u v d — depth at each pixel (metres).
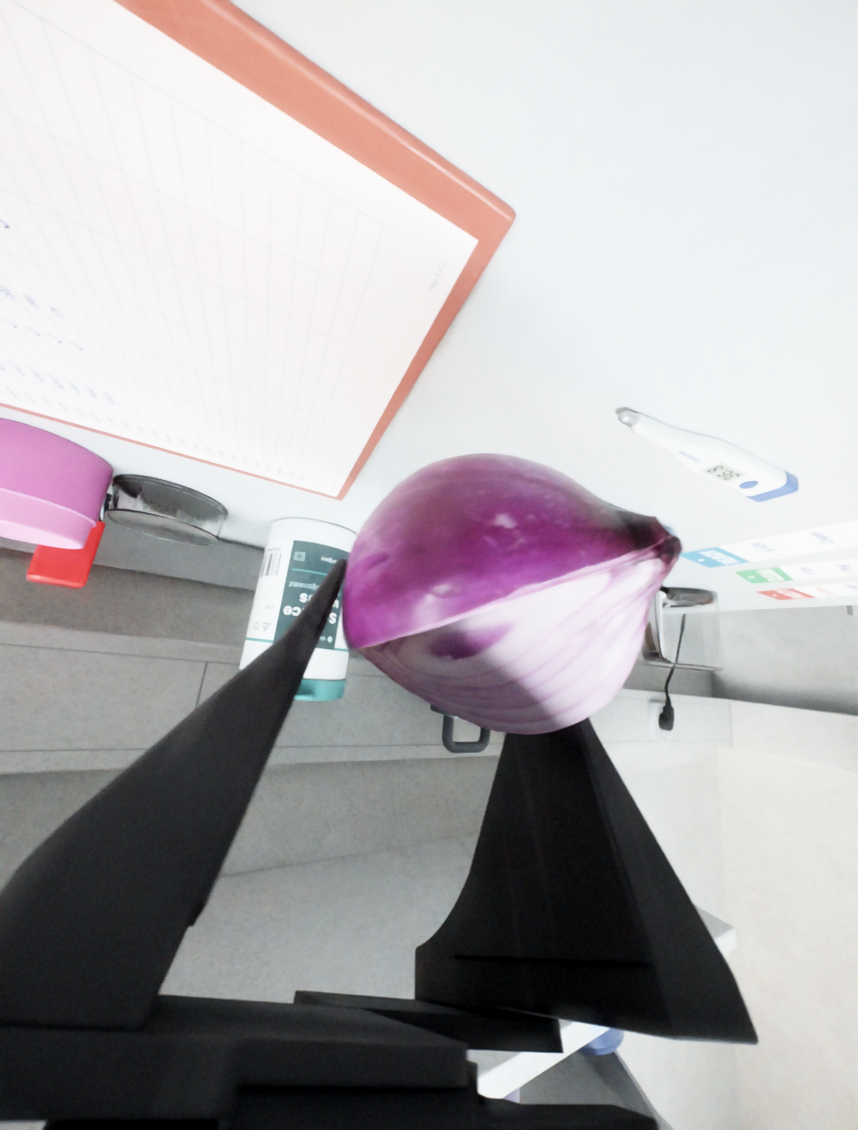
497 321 0.131
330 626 0.345
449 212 0.098
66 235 0.115
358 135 0.085
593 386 0.155
